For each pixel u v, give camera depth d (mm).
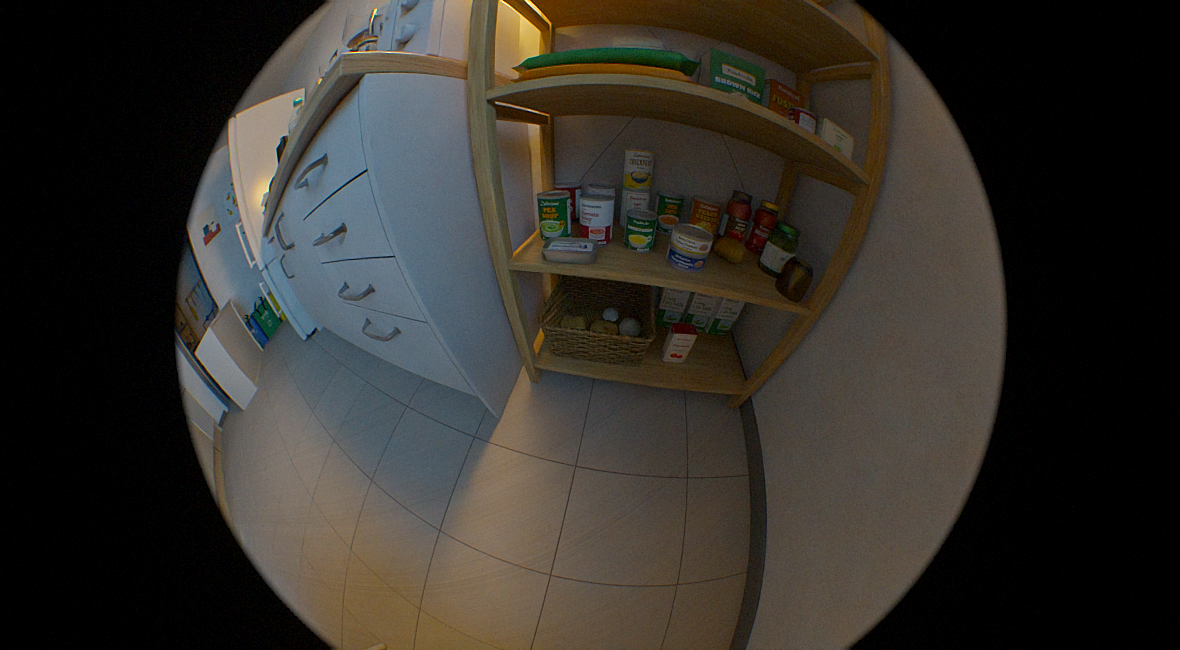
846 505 128
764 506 361
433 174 256
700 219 509
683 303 705
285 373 522
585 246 423
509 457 558
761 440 508
